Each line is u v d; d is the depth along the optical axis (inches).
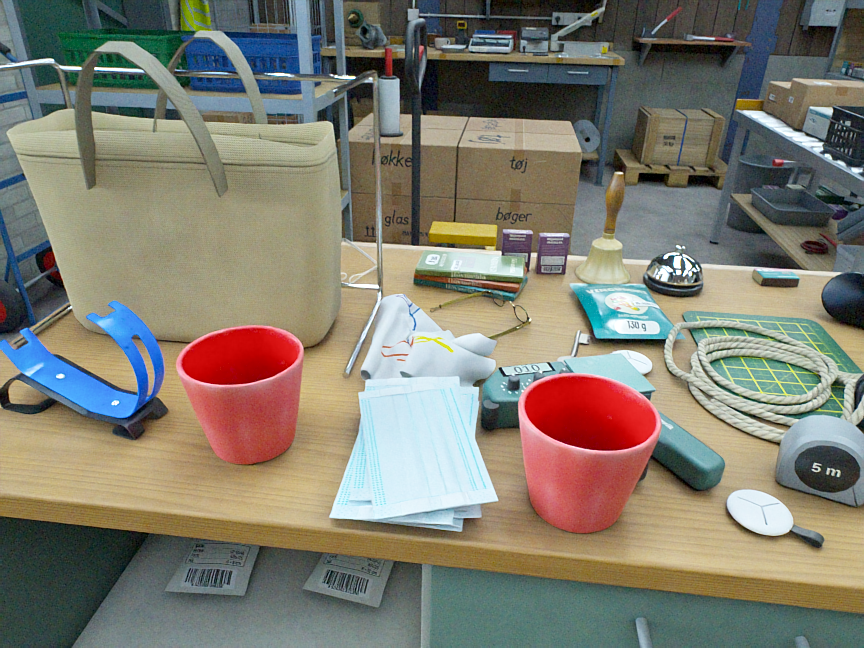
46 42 131.06
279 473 22.10
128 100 82.97
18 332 103.77
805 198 133.09
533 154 115.74
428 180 120.44
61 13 134.73
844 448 20.40
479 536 19.73
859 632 20.22
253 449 21.97
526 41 182.48
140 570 38.46
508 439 24.02
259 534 20.38
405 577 38.37
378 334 27.30
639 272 38.65
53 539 31.87
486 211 121.90
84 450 22.99
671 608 20.75
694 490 21.74
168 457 22.74
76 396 24.18
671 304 34.75
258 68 82.94
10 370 27.61
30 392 26.16
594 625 21.60
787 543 19.71
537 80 177.91
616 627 21.51
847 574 18.70
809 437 20.86
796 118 117.71
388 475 20.42
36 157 26.16
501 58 175.34
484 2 195.60
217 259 27.40
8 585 29.04
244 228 26.56
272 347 23.78
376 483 20.10
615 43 196.46
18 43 81.12
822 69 192.84
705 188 188.99
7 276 101.14
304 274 27.39
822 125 109.19
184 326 29.23
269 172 25.53
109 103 83.47
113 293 28.83
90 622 35.27
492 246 94.63
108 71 30.36
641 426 19.95
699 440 22.28
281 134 29.20
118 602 36.44
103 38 83.56
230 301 28.31
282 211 26.19
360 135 123.34
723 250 143.32
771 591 18.80
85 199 26.54
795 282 36.98
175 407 25.43
